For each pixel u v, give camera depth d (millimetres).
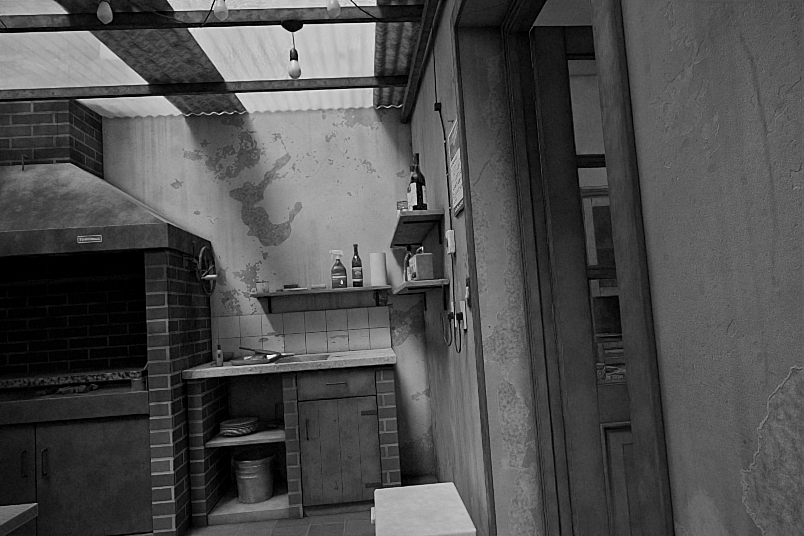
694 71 609
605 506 1744
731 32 545
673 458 702
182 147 3744
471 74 1933
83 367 3511
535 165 1864
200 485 3013
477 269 1879
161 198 3707
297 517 3035
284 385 3087
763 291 524
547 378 1809
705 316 616
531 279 1817
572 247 1804
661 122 681
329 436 3082
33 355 3496
